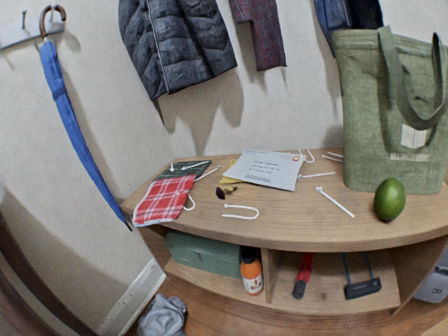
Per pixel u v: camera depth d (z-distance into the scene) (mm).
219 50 437
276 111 584
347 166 297
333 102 467
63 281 335
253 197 407
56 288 301
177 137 861
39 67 287
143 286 640
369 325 248
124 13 467
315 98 495
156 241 696
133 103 689
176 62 494
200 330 487
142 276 655
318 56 431
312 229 263
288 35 448
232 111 666
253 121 643
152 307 595
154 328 451
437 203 115
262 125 632
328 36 346
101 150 552
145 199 538
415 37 175
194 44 528
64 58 372
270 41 479
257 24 474
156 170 813
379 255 381
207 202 445
